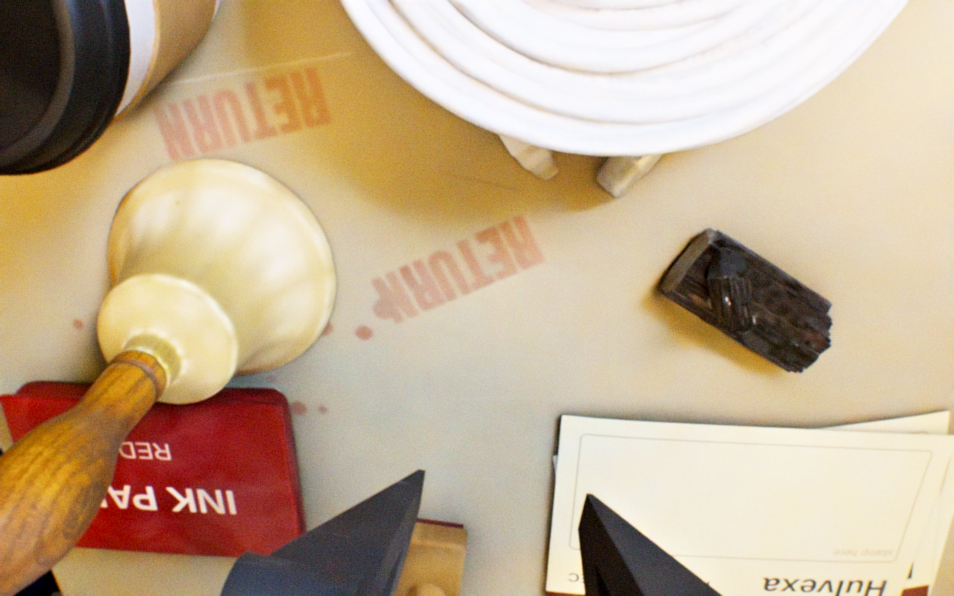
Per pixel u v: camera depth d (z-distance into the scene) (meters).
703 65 0.211
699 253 0.276
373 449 0.333
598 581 0.180
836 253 0.287
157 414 0.314
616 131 0.218
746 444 0.316
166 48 0.205
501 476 0.335
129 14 0.179
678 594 0.154
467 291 0.302
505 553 0.351
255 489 0.326
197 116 0.281
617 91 0.213
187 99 0.279
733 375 0.309
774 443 0.315
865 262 0.288
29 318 0.319
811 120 0.269
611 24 0.209
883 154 0.272
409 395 0.322
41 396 0.316
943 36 0.255
